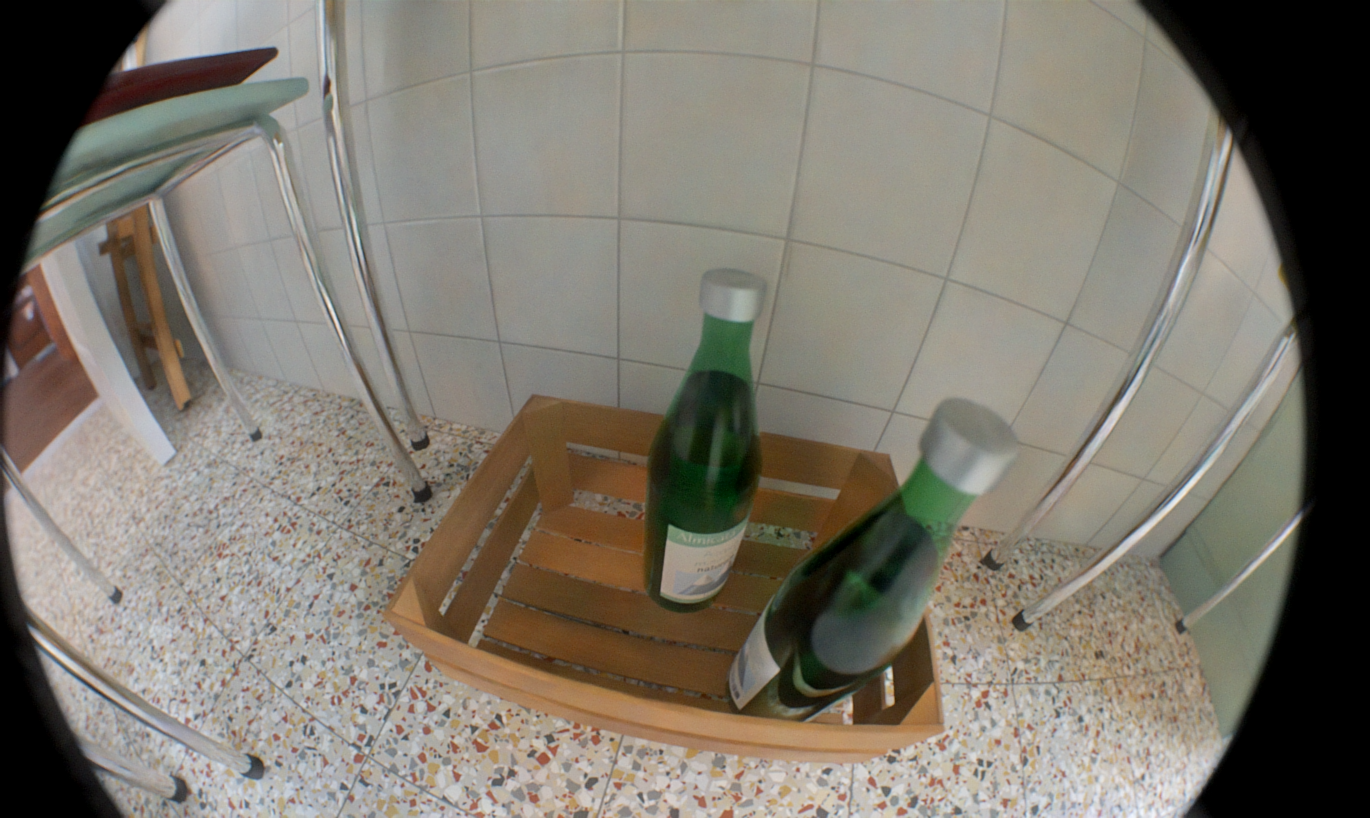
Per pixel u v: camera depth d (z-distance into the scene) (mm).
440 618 253
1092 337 265
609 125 288
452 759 251
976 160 224
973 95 192
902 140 237
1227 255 133
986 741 250
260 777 185
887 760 256
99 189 75
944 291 301
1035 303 273
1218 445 130
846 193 279
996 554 394
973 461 111
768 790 248
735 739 207
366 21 230
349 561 383
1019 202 229
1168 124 111
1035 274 259
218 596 307
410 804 214
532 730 281
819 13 191
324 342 547
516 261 391
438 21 234
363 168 346
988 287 284
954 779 230
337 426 558
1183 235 131
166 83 76
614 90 268
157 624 250
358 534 412
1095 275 231
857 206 283
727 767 265
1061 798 180
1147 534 362
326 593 347
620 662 331
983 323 305
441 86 280
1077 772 193
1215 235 133
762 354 394
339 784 209
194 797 138
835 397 401
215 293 551
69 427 476
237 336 617
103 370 291
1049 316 274
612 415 374
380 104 295
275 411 581
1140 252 195
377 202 373
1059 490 306
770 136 267
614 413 372
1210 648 203
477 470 303
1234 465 231
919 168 246
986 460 108
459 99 288
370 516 434
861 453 339
